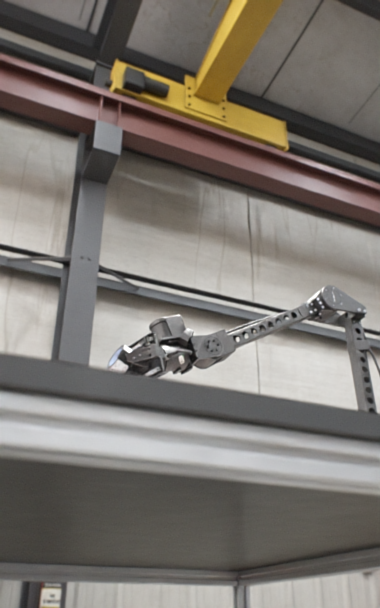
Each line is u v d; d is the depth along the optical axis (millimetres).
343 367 6584
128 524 1069
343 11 6967
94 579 1747
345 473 567
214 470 526
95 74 6119
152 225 6334
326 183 6537
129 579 1788
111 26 5890
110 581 1763
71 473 720
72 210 5792
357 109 8125
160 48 7250
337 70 7604
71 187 6119
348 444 584
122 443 488
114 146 5292
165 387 517
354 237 7738
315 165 6423
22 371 470
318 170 6521
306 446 562
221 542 1292
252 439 541
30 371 473
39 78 5427
